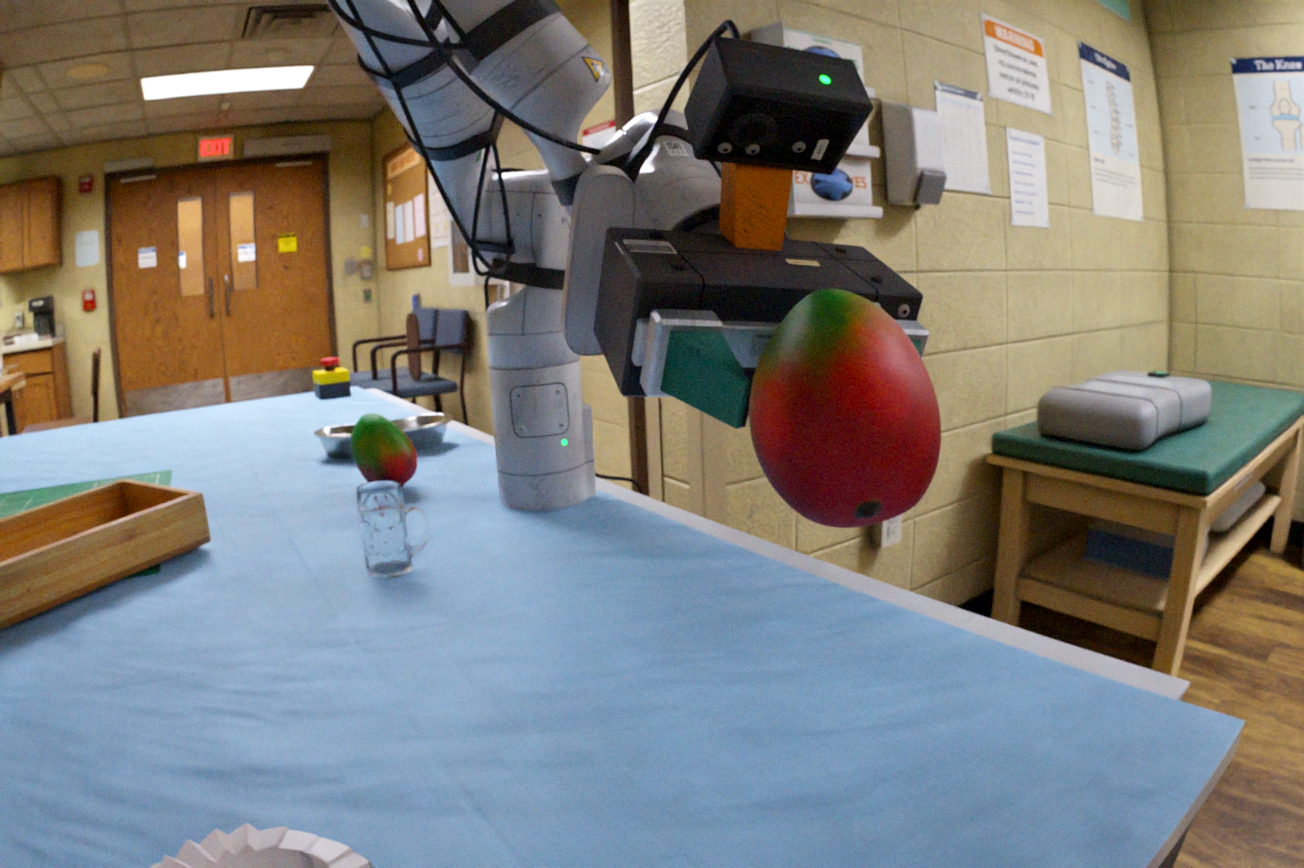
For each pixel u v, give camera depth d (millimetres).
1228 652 1744
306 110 5652
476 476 935
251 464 1024
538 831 313
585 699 432
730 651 483
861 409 233
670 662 473
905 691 415
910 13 1788
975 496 2112
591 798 339
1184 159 2612
